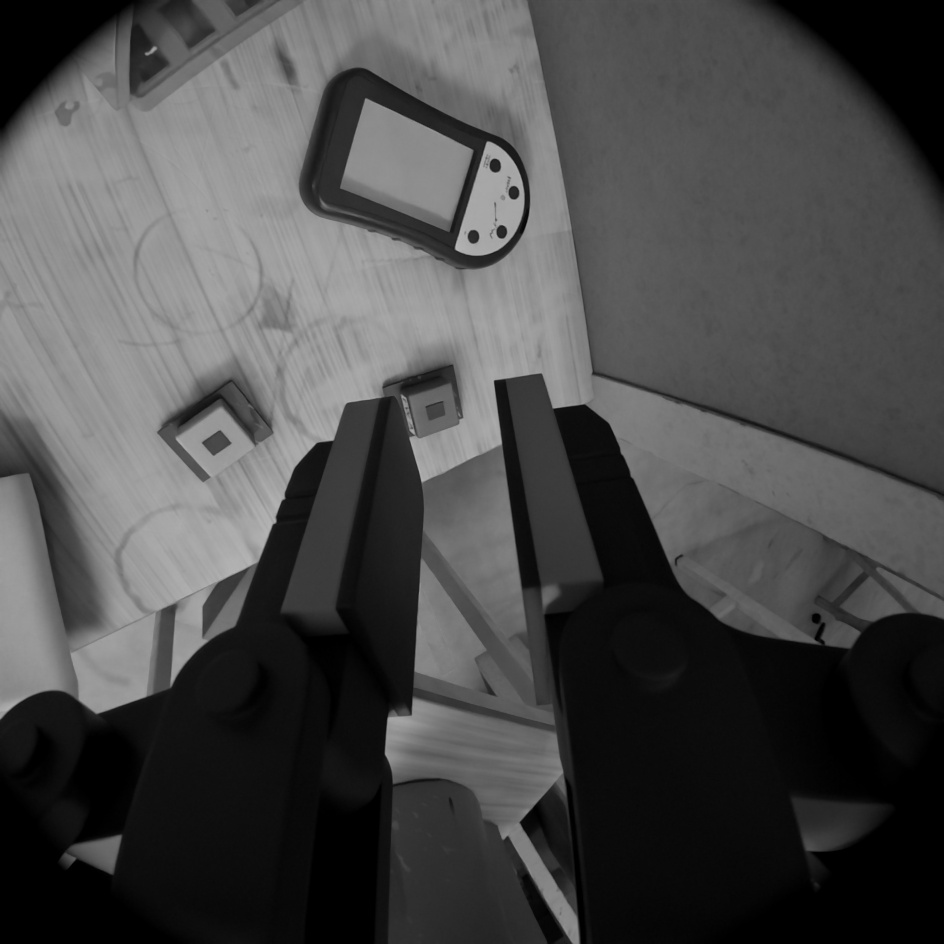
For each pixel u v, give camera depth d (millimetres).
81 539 226
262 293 224
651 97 194
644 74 190
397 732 430
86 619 240
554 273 285
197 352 221
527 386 63
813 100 138
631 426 309
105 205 184
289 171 210
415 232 224
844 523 197
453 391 263
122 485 227
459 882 402
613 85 207
